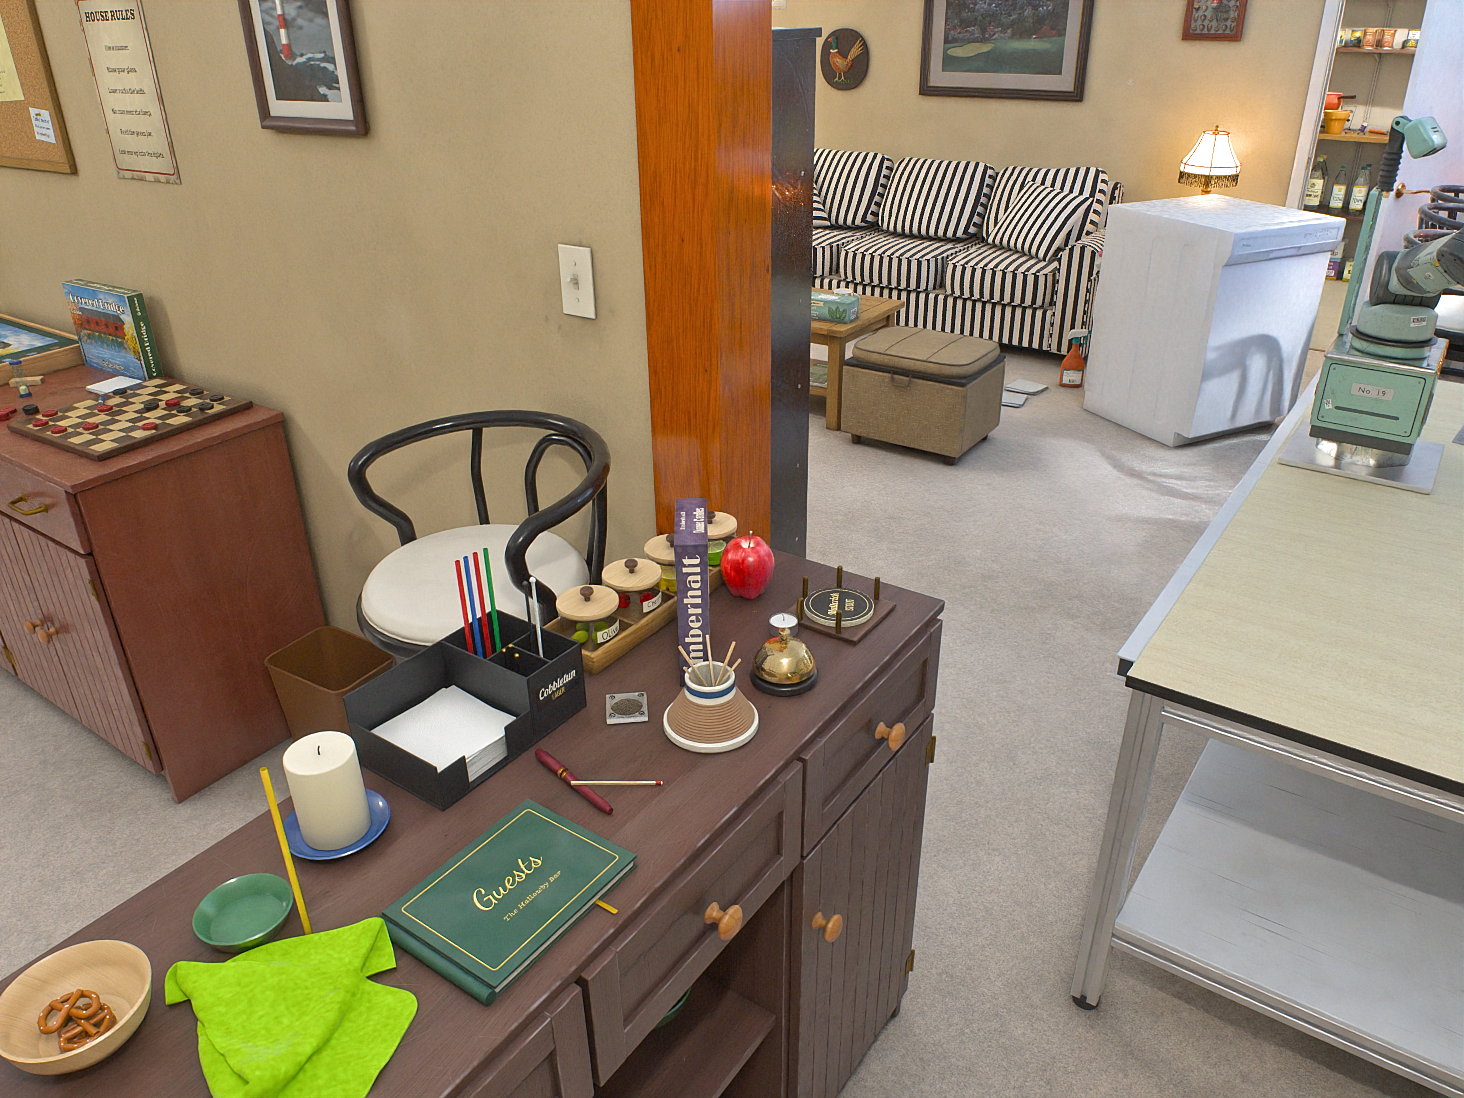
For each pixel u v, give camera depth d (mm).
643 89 1498
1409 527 1990
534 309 1815
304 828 1060
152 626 2265
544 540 1824
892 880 1597
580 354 1793
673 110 1483
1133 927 1759
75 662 2409
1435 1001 1606
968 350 4063
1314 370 5104
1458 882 1825
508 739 1184
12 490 2222
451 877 1019
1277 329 4123
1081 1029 1854
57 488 2065
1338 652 1614
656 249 1595
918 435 4109
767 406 1762
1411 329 2072
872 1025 1709
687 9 1408
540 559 1754
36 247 2835
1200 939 1732
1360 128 6389
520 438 1967
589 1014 968
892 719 1441
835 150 6128
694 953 1110
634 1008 1045
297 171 2047
